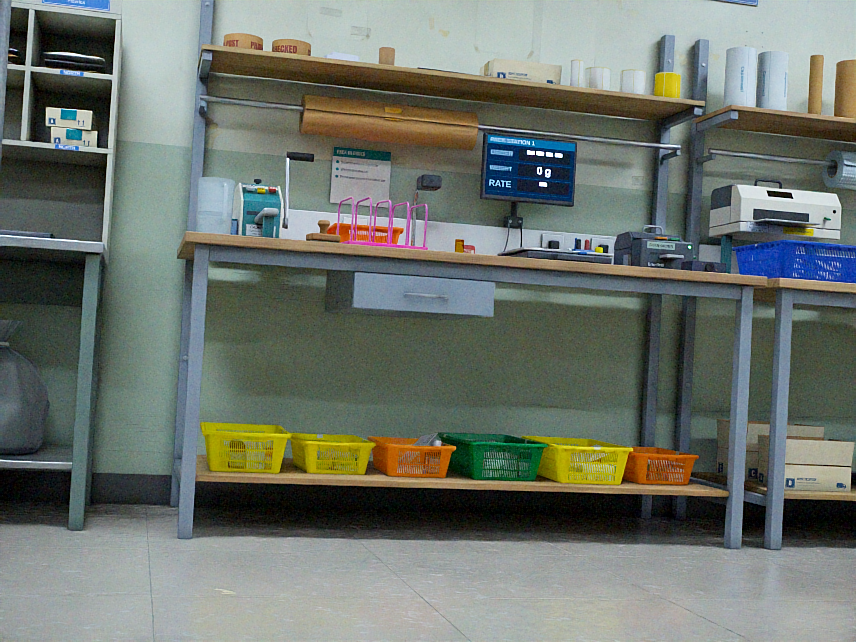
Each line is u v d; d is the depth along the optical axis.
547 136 4.180
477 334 4.274
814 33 4.614
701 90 4.439
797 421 4.574
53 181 3.904
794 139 4.587
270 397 4.095
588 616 2.583
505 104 4.311
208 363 4.047
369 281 3.432
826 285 3.766
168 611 2.404
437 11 4.255
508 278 3.552
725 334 4.506
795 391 4.573
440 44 4.256
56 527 3.393
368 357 4.178
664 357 4.446
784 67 4.330
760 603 2.842
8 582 2.599
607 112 4.334
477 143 4.284
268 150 4.105
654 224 4.400
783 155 4.575
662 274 3.633
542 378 4.330
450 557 3.256
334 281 3.775
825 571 3.375
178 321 4.025
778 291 3.785
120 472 3.973
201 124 4.000
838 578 3.267
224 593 2.606
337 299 3.697
